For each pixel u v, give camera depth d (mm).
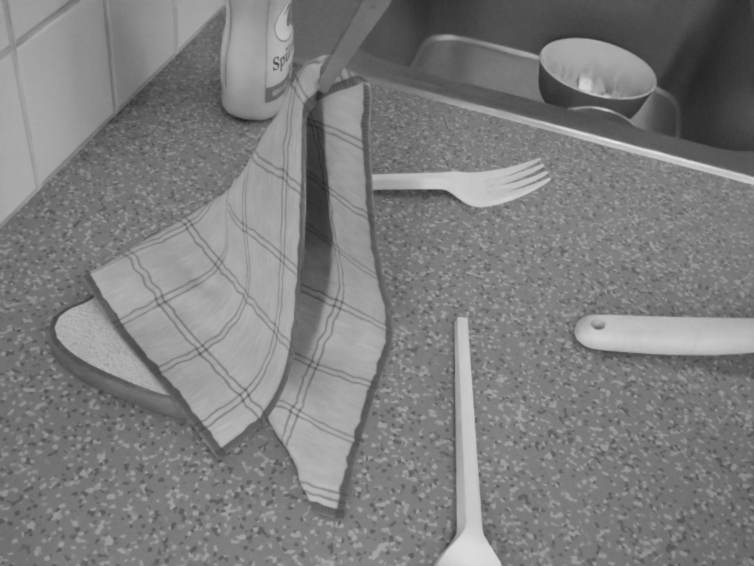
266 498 397
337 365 459
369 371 459
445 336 489
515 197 584
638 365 492
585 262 555
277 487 402
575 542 401
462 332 484
